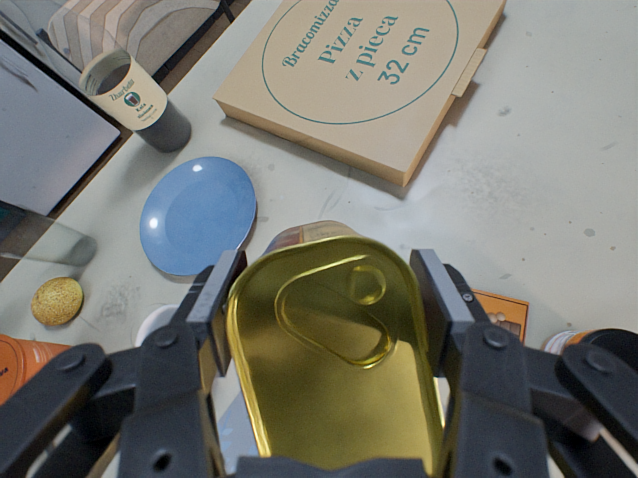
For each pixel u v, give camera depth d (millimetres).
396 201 419
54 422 58
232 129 525
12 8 1134
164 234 479
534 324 338
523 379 62
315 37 490
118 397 69
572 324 331
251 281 92
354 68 452
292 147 485
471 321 78
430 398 99
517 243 369
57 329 473
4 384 339
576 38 437
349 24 482
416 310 95
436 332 86
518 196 386
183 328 76
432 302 89
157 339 72
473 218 389
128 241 497
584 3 453
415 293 93
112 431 72
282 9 528
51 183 1480
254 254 440
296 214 446
